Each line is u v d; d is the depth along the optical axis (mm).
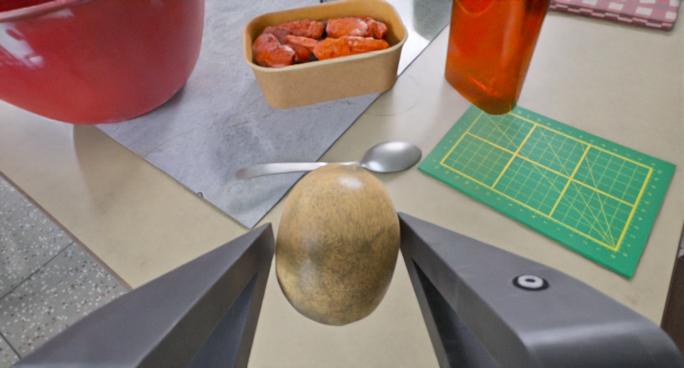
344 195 98
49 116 354
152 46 322
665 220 293
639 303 257
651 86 387
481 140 354
